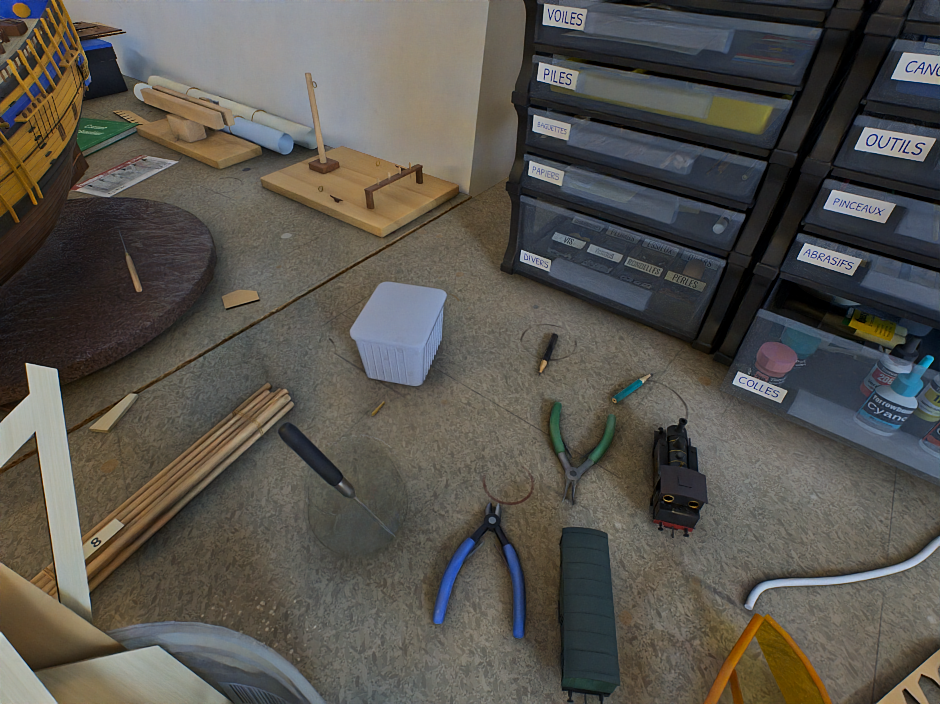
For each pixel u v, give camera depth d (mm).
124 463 483
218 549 422
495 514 440
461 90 869
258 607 388
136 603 389
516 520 444
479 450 499
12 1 700
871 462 495
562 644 351
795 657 367
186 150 1018
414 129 962
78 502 452
